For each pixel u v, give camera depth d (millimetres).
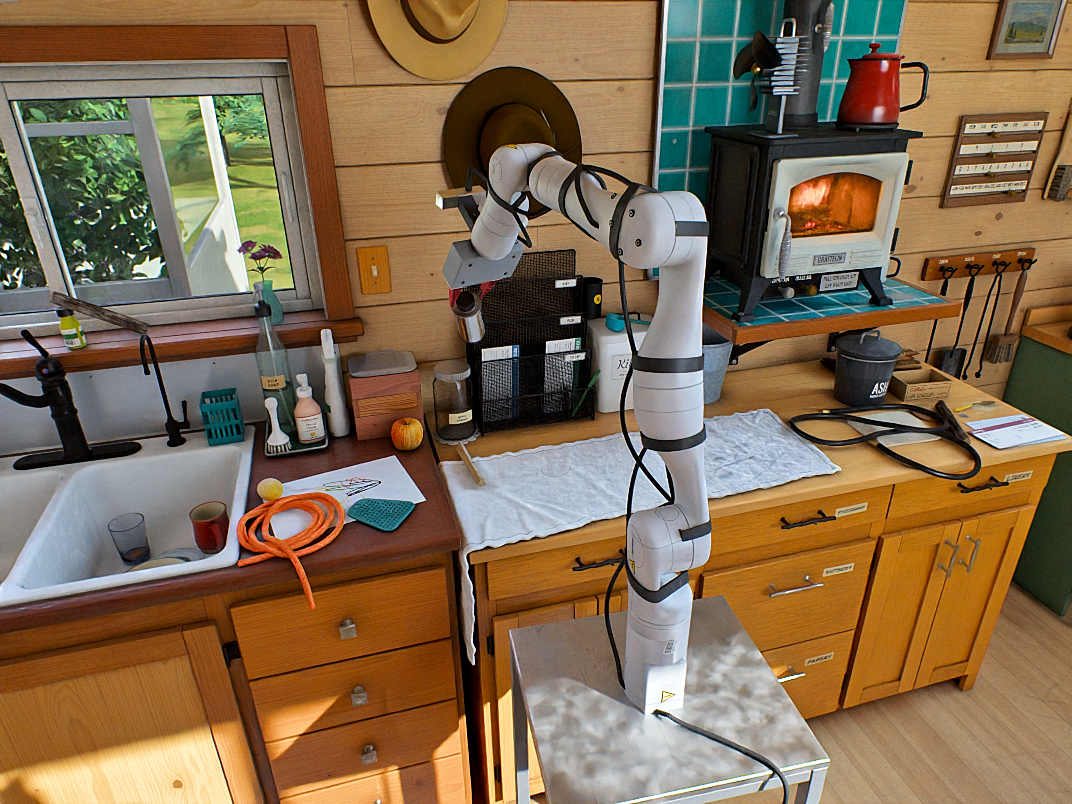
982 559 1907
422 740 1628
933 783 1908
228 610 1366
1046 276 2376
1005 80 2021
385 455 1661
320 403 1852
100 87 1525
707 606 1298
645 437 963
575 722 1078
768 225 1573
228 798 1548
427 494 1514
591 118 1743
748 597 1699
